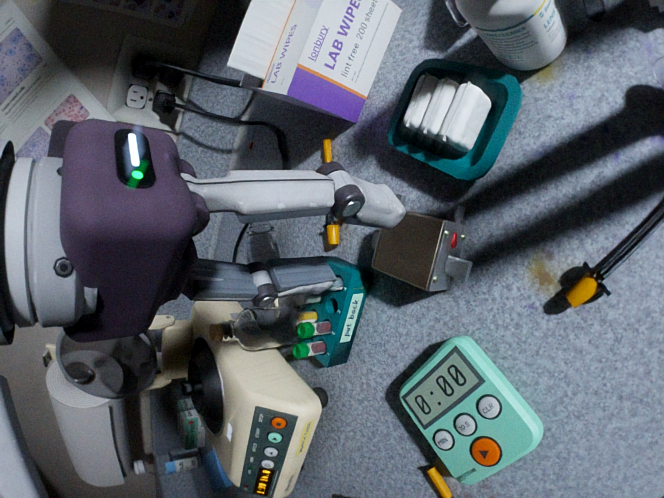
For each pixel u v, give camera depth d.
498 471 0.159
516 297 0.166
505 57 0.152
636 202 0.115
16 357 0.394
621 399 0.112
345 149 0.288
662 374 0.097
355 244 0.273
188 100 0.413
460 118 0.167
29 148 0.300
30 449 0.458
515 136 0.168
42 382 0.443
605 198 0.128
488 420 0.156
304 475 0.316
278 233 0.373
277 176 0.086
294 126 0.360
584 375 0.130
